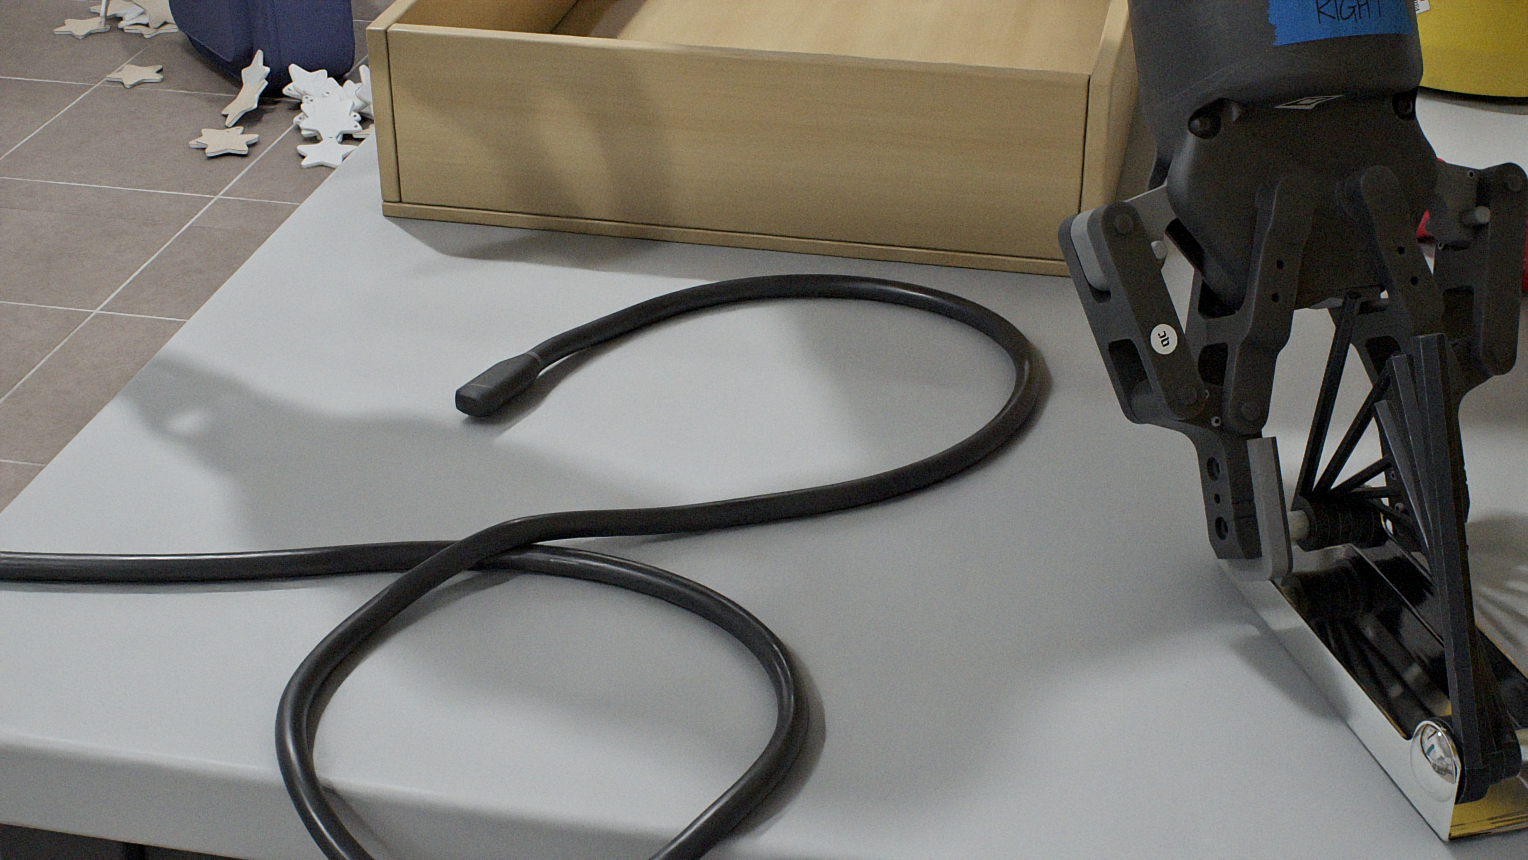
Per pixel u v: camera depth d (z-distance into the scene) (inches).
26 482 87.25
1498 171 24.79
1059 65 38.39
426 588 24.52
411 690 23.38
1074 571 25.26
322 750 22.51
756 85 31.38
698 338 30.22
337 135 116.38
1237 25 23.15
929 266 32.11
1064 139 30.79
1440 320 24.40
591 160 32.49
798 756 22.39
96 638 24.22
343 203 34.12
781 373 29.35
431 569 24.56
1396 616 24.37
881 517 26.27
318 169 113.71
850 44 39.33
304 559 25.07
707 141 31.95
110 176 113.08
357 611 24.07
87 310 100.14
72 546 25.81
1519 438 27.79
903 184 31.62
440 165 33.06
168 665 23.78
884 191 31.73
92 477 27.14
